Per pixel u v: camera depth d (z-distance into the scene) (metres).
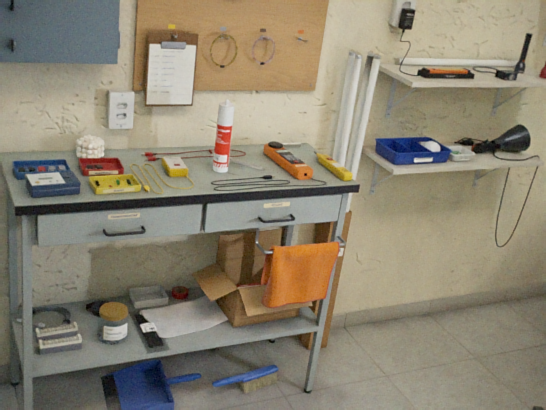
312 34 2.467
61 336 2.324
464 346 3.138
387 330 3.172
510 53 2.892
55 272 2.462
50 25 1.994
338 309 3.100
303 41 2.429
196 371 2.745
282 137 2.611
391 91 2.723
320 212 2.347
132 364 2.734
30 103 2.186
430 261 3.212
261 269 2.712
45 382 2.582
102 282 2.555
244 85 2.441
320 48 2.503
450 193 3.085
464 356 3.069
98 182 2.080
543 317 3.452
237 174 2.298
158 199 2.069
